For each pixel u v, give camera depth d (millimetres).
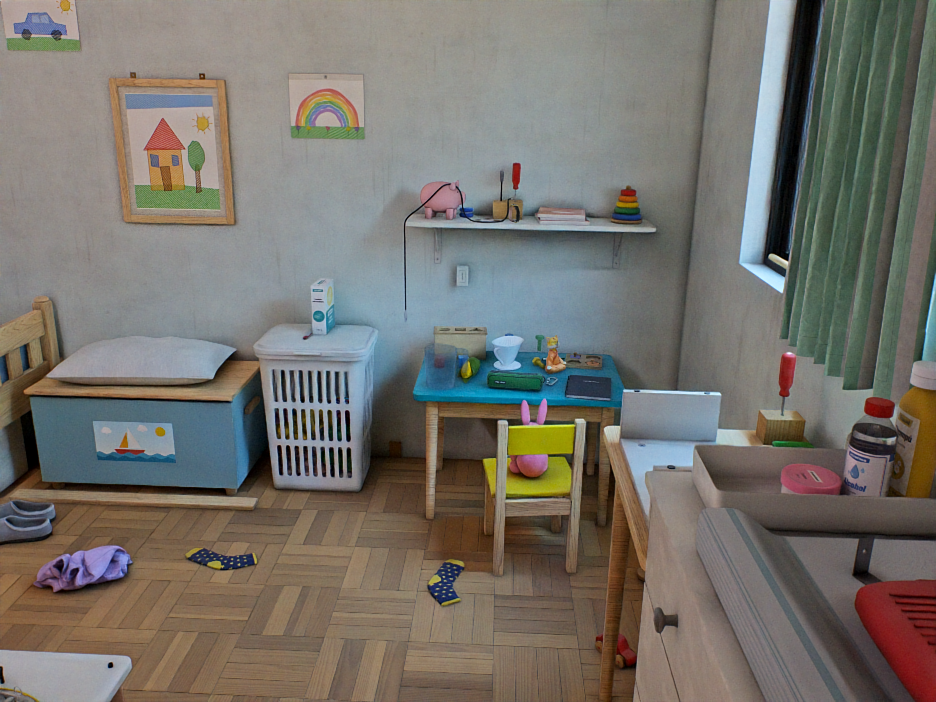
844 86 1368
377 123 3002
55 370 2932
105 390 2933
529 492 2522
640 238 3081
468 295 3180
